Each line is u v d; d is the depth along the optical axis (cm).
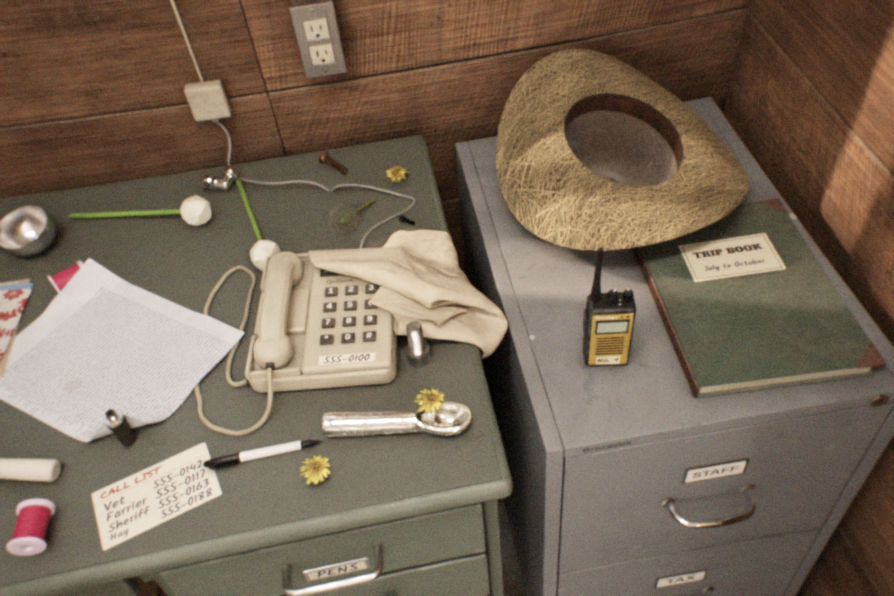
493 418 94.7
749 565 129.5
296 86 126.4
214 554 87.3
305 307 102.9
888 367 98.7
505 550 161.2
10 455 96.5
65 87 120.7
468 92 132.2
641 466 100.2
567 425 96.2
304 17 113.4
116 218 124.2
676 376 99.8
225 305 110.0
